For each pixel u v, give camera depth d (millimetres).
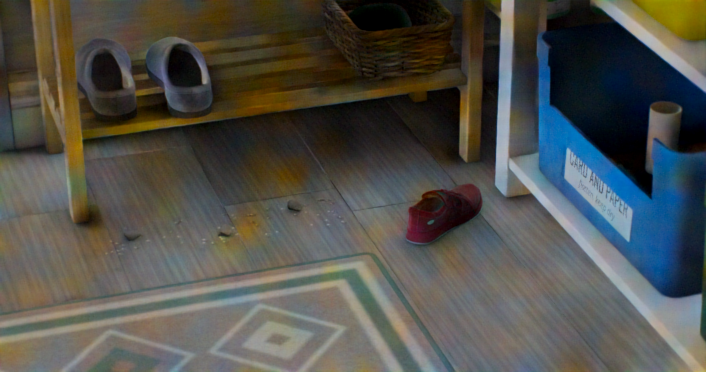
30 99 2715
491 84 2961
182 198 2589
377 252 2437
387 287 2339
